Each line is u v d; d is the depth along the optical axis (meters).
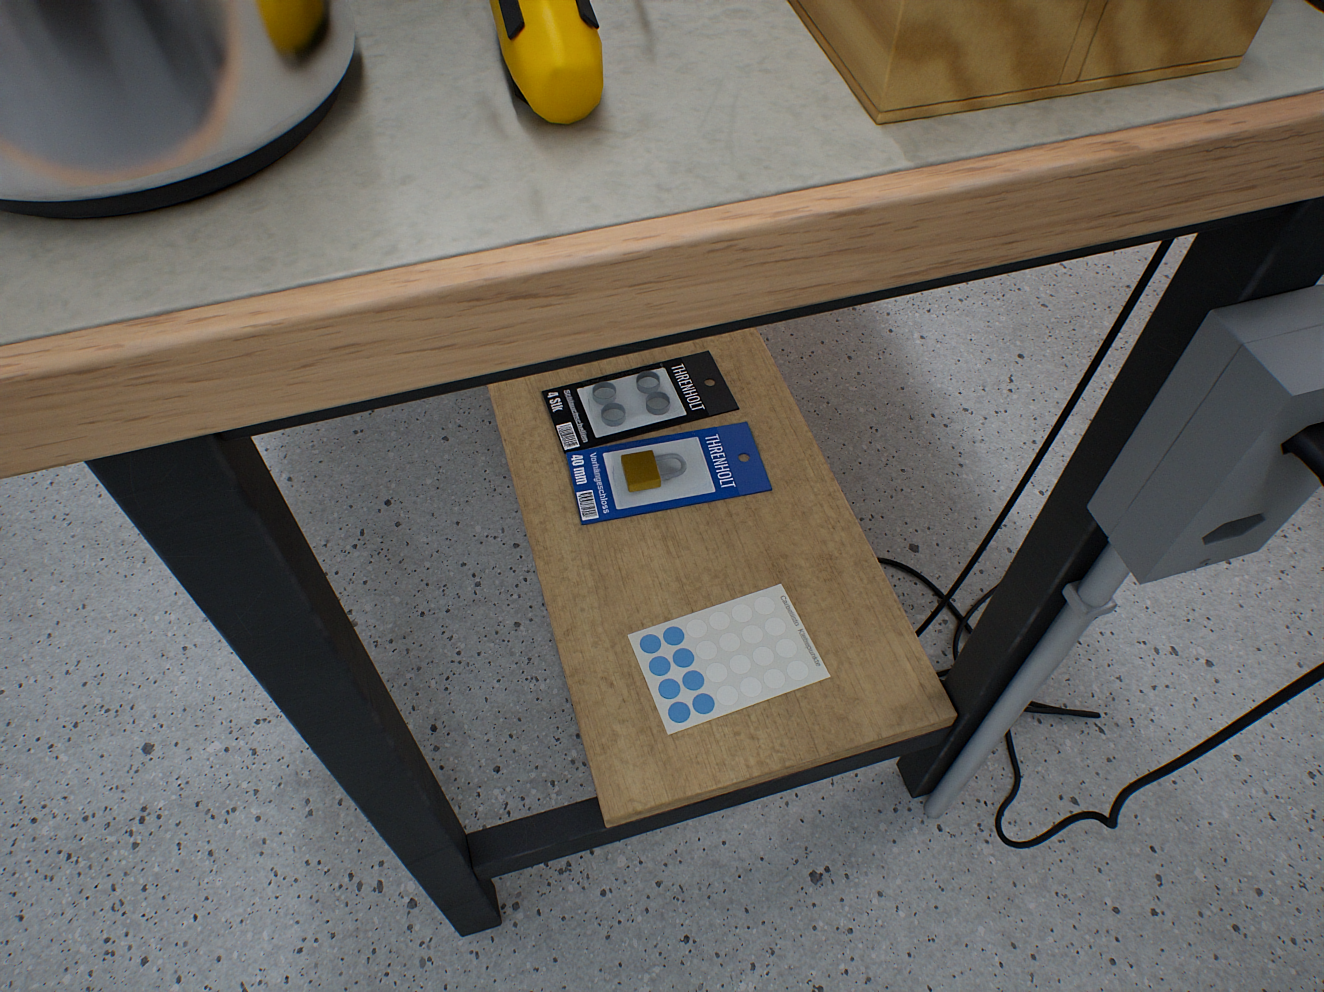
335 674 0.441
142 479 0.310
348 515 1.178
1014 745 0.992
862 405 1.276
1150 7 0.263
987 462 1.216
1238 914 0.892
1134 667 1.044
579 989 0.861
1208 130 0.270
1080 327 1.361
